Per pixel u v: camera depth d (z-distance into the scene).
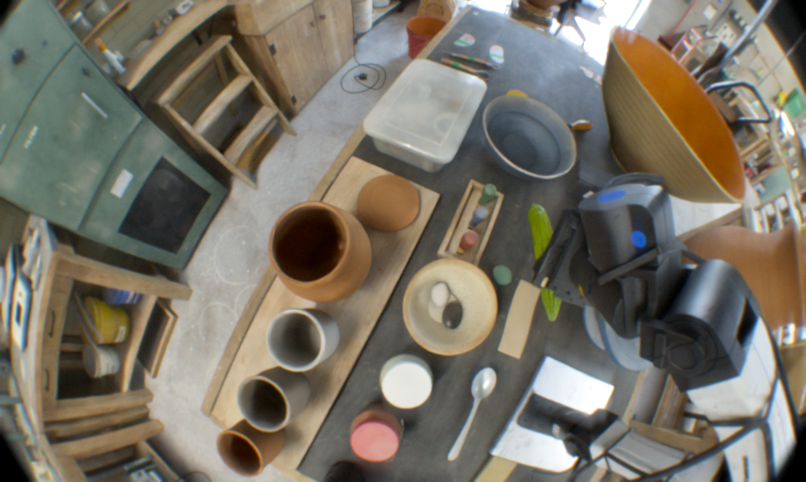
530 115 0.527
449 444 0.357
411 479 0.331
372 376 0.401
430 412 0.380
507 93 0.586
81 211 0.473
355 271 0.321
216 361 1.037
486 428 0.367
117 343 0.820
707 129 0.378
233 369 0.374
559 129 0.495
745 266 0.116
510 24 0.773
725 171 0.320
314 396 0.369
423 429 0.368
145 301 0.925
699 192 0.289
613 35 0.382
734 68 1.052
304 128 1.503
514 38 0.733
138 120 0.608
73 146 0.370
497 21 0.773
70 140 0.349
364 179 0.502
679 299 0.101
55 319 0.324
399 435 0.326
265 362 0.384
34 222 0.303
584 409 0.354
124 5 0.418
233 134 1.498
